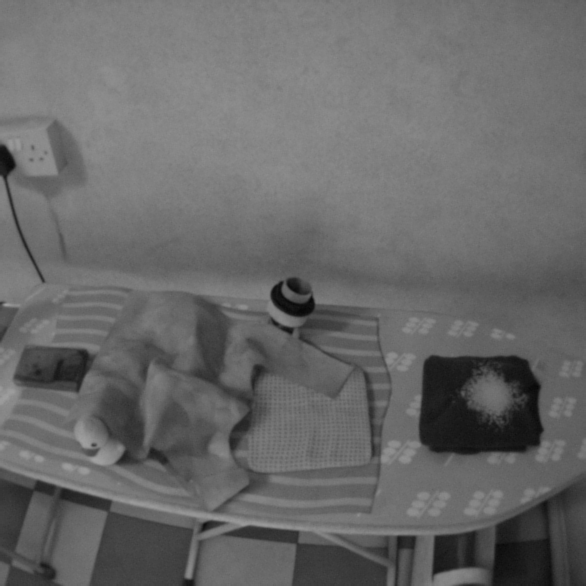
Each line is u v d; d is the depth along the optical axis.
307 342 0.715
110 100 0.628
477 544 1.198
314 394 0.633
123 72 0.595
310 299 0.676
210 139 0.666
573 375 0.654
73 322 0.741
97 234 0.817
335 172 0.685
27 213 0.796
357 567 1.225
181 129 0.658
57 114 0.647
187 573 1.184
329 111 0.617
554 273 0.762
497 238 0.729
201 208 0.757
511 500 0.520
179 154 0.688
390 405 0.635
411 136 0.628
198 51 0.569
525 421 0.572
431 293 0.831
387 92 0.586
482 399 0.603
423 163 0.655
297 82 0.592
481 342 0.709
